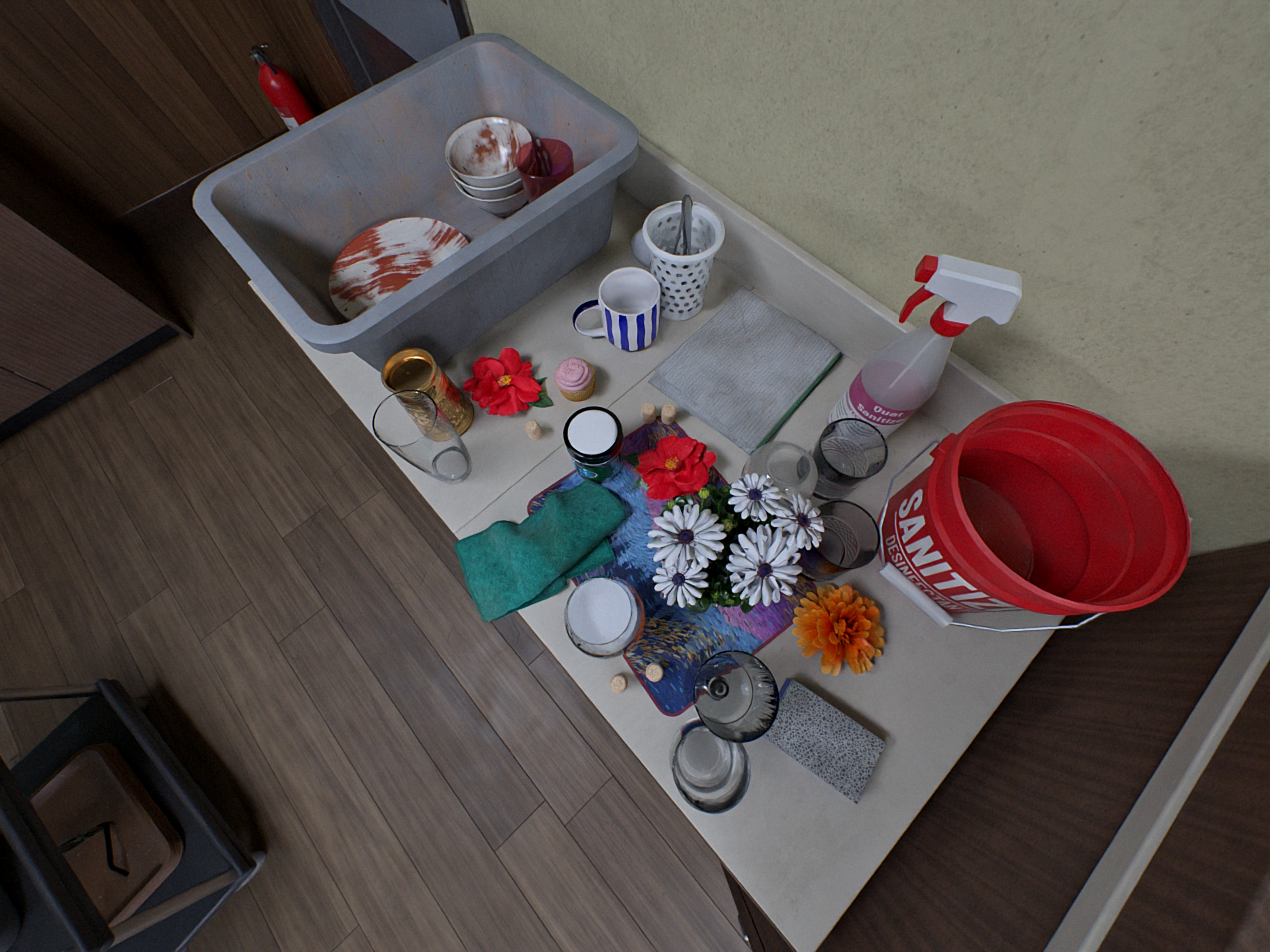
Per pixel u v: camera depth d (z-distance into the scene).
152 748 1.219
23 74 1.606
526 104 0.769
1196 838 0.334
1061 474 0.521
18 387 1.617
